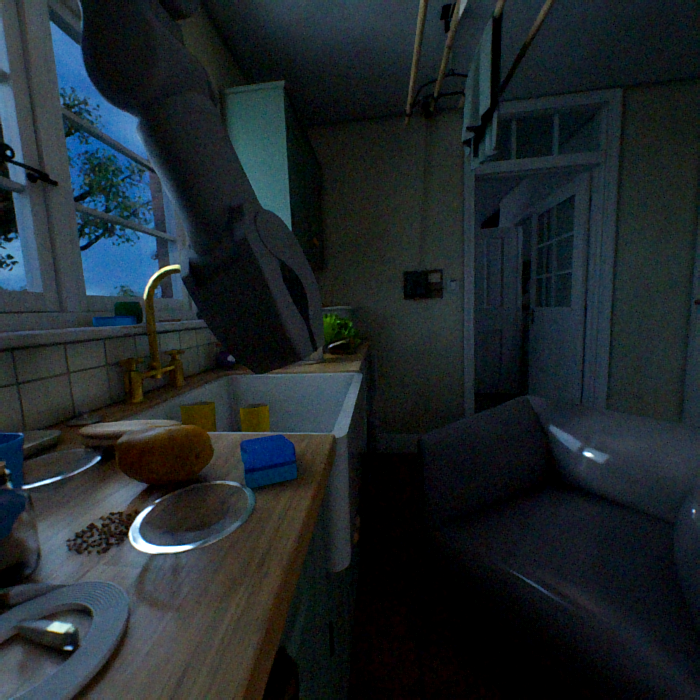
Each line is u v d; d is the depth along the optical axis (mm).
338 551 607
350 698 934
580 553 793
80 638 222
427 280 2312
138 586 264
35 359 654
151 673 199
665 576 738
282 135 1472
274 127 1473
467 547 902
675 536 739
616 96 2025
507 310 3836
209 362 1311
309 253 1896
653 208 2085
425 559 1012
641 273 2139
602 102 2046
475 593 864
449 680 967
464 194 2203
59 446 569
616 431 1043
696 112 1994
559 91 2035
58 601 245
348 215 2335
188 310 1535
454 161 2202
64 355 714
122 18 212
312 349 271
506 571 816
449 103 2105
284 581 267
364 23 1486
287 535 316
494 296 3858
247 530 326
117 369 856
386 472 2207
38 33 867
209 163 238
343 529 607
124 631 226
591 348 2275
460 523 980
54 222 896
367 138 2256
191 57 251
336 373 1162
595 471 1037
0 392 593
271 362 273
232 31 1497
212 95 270
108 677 197
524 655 1027
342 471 593
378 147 2254
